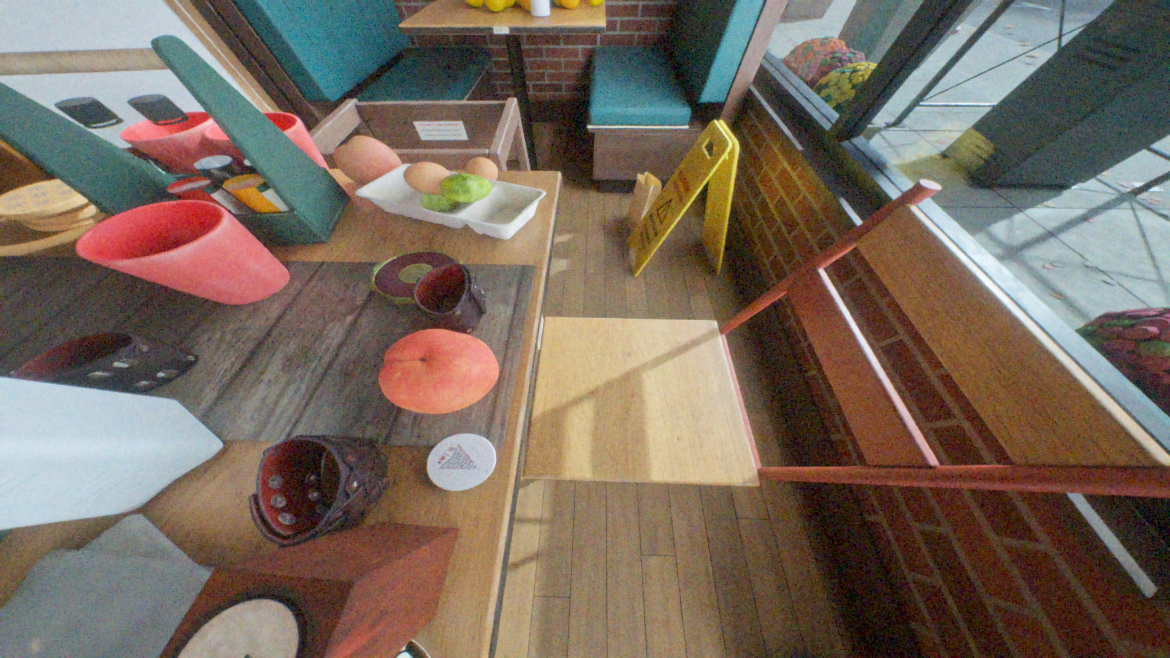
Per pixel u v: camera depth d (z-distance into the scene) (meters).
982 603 0.491
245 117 0.310
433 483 0.236
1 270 0.374
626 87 1.464
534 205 0.408
